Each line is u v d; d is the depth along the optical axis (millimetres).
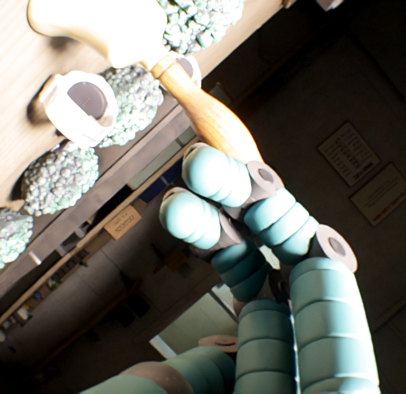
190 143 1885
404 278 2748
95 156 460
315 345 76
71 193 413
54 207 409
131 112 327
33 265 801
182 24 253
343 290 85
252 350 90
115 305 2591
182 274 2773
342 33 1868
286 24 2521
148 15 183
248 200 102
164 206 103
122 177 780
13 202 478
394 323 2692
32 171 396
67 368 2902
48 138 382
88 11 177
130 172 779
